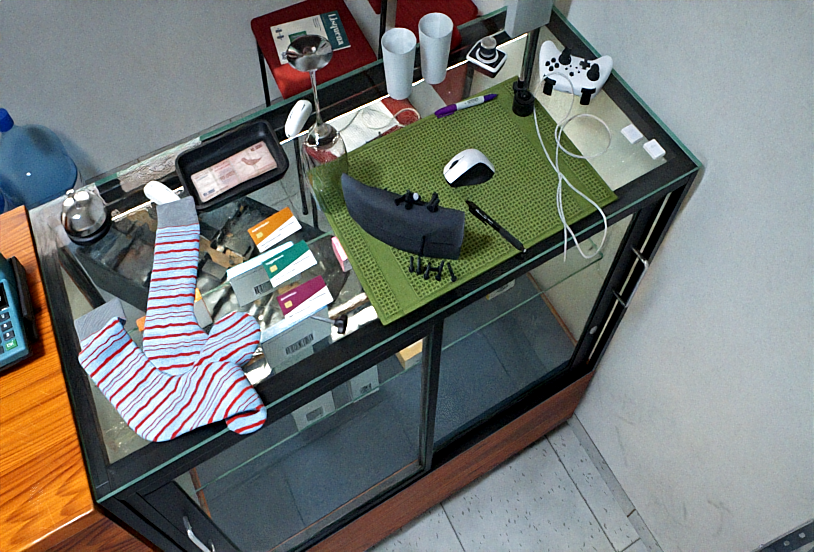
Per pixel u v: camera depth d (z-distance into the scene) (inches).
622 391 58.74
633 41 40.85
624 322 54.13
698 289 44.01
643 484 61.66
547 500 68.35
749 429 44.53
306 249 35.32
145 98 82.50
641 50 40.50
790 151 33.36
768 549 46.12
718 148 37.74
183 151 37.70
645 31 39.58
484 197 36.93
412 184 37.42
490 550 65.92
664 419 54.02
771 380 40.82
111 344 31.36
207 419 29.99
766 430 42.97
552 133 39.33
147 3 74.00
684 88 38.42
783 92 32.45
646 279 49.04
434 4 58.80
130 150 86.82
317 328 45.46
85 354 30.92
